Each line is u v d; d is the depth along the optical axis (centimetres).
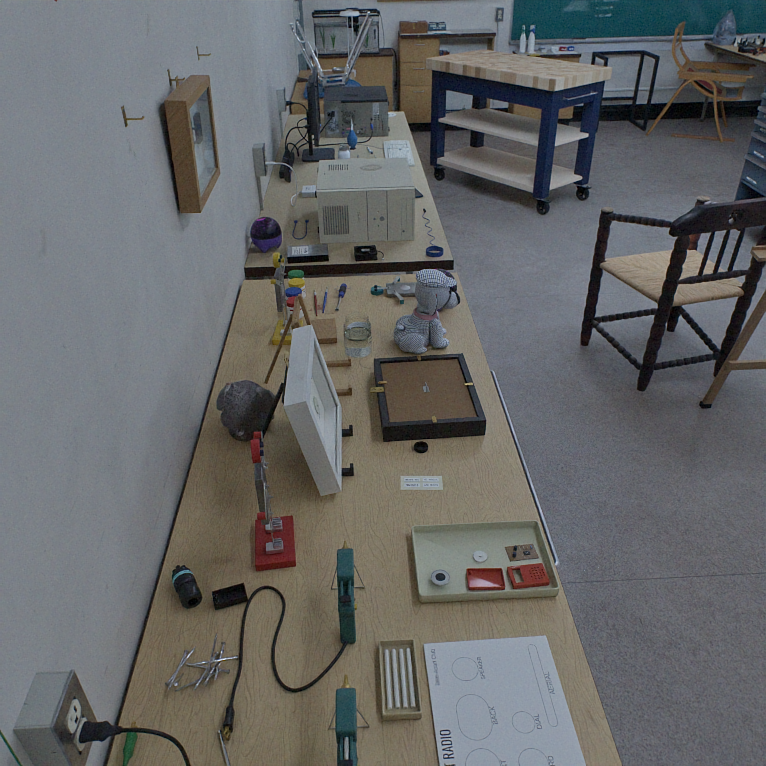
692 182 544.5
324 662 111.2
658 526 235.3
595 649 195.9
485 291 389.1
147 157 133.4
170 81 152.4
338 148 371.6
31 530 81.1
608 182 548.5
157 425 132.7
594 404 295.7
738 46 646.8
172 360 145.2
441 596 119.6
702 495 247.6
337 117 384.1
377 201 251.5
